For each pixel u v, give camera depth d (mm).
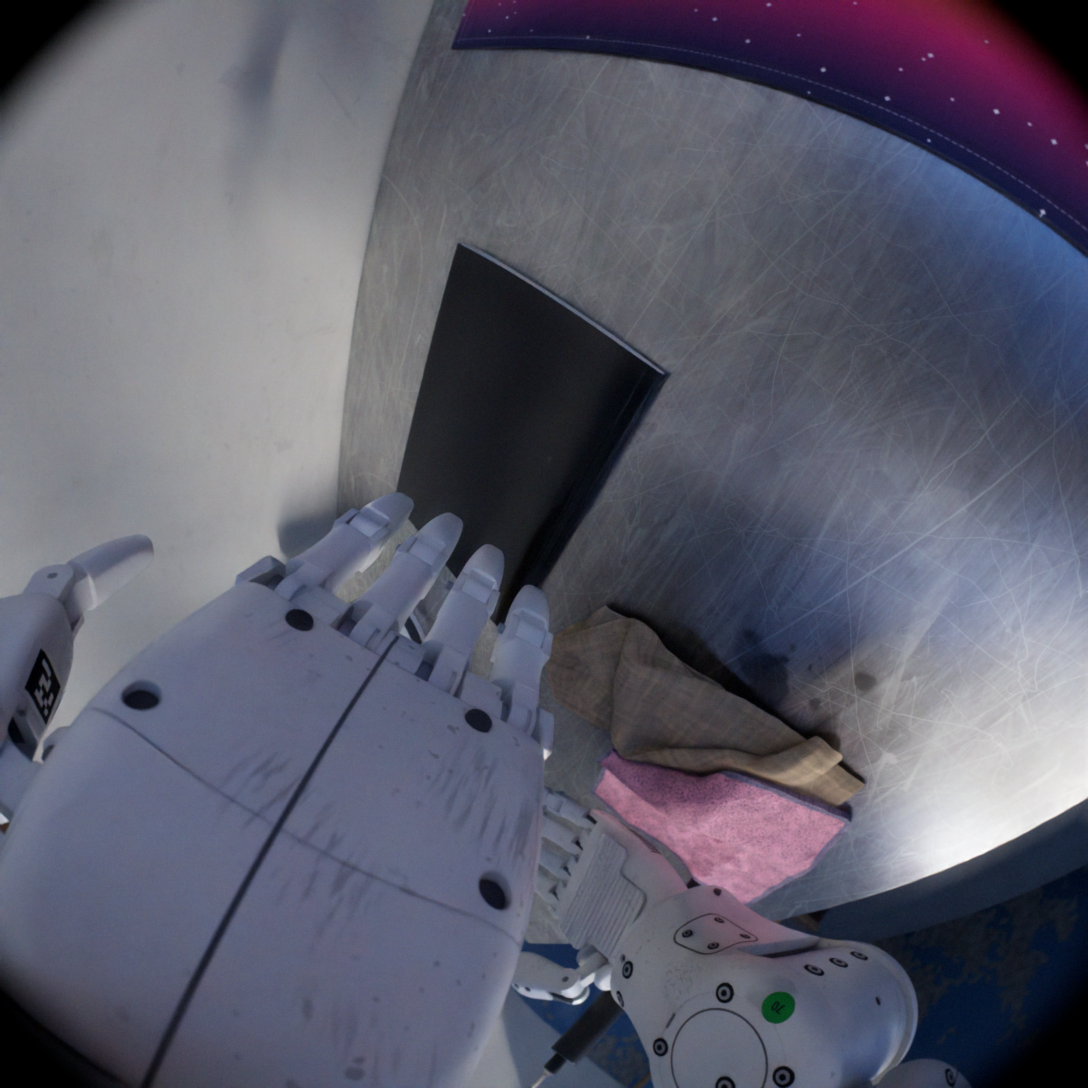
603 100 154
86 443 242
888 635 156
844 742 181
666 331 183
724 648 214
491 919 50
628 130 154
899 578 148
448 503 320
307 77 185
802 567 176
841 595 167
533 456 251
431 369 286
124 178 155
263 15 133
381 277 303
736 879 244
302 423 393
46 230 137
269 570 94
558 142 177
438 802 63
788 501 172
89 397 226
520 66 169
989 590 123
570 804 293
